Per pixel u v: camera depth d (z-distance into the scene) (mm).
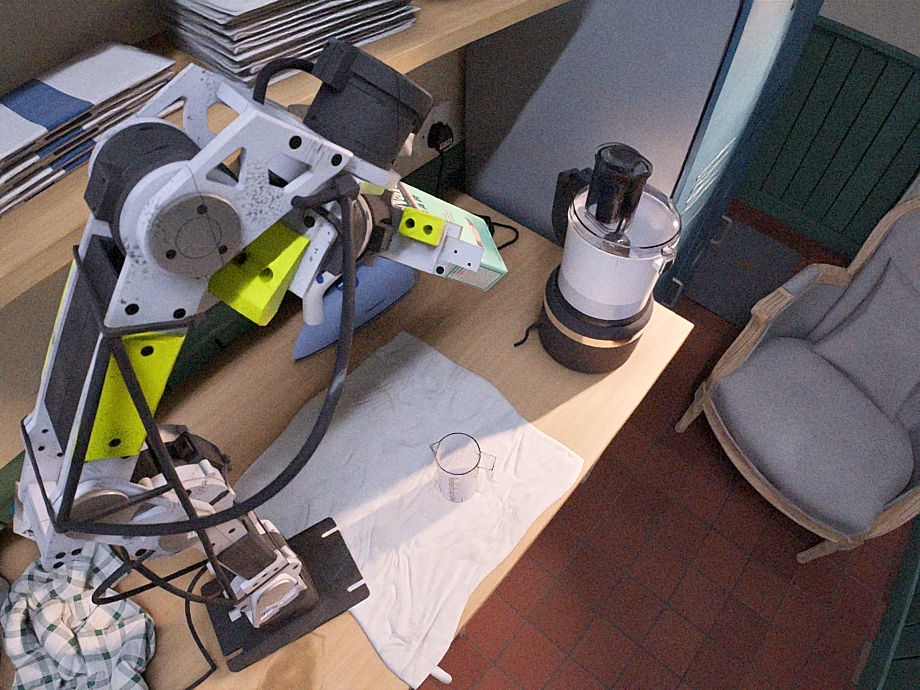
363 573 664
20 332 569
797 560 1480
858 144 1971
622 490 1649
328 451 769
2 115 338
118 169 192
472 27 496
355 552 681
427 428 793
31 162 316
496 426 796
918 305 1192
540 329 882
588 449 773
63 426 242
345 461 760
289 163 256
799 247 2354
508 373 854
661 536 1554
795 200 2351
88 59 386
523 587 1470
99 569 644
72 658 532
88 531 231
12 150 300
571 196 787
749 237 2376
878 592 1412
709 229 1361
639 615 1416
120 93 347
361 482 741
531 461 761
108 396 224
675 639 1372
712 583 1463
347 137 253
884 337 1261
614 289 690
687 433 1768
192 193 193
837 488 1203
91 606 601
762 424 1324
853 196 2128
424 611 636
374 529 700
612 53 707
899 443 1262
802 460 1251
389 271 896
